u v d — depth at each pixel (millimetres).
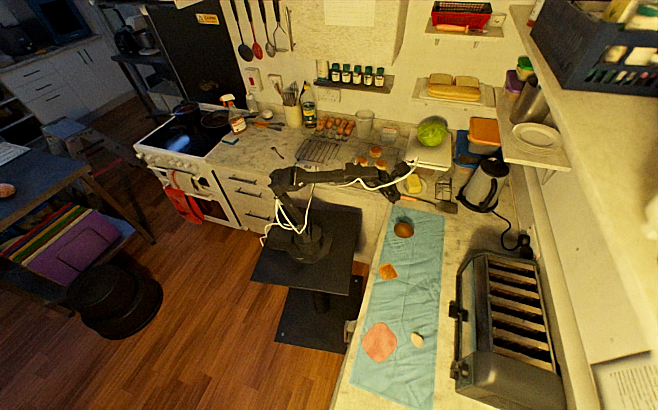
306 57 1232
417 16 1243
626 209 355
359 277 1978
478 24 1076
